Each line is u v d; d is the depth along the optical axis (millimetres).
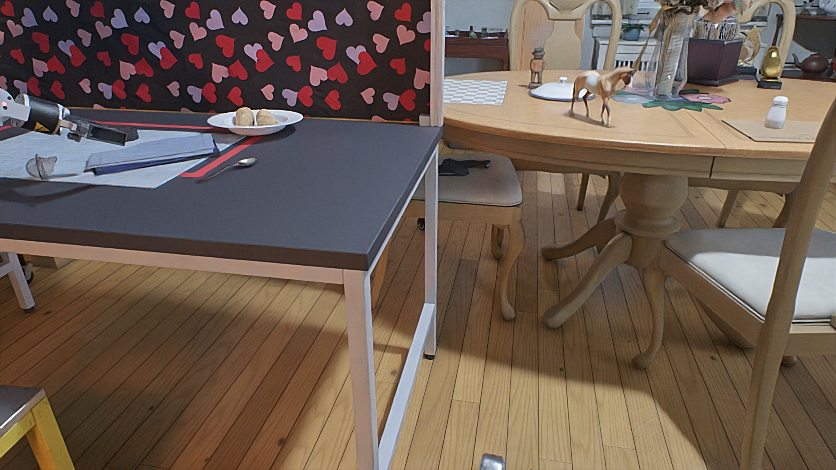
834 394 1590
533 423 1488
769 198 2994
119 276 2223
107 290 2123
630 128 1398
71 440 1436
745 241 1423
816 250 1376
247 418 1506
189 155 1149
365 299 817
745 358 1740
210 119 1328
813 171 953
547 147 1434
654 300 1569
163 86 1540
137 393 1597
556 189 3125
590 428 1471
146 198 960
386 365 1711
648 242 1870
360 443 948
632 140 1297
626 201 1871
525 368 1697
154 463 1367
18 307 2015
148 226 852
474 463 1366
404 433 1456
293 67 1448
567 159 1423
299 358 1743
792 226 1021
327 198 959
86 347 1796
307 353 1766
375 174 1076
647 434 1452
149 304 2032
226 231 835
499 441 1431
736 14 2241
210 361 1730
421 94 1417
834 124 898
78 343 1816
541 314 1968
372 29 1369
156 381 1645
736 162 1314
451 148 3875
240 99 1514
